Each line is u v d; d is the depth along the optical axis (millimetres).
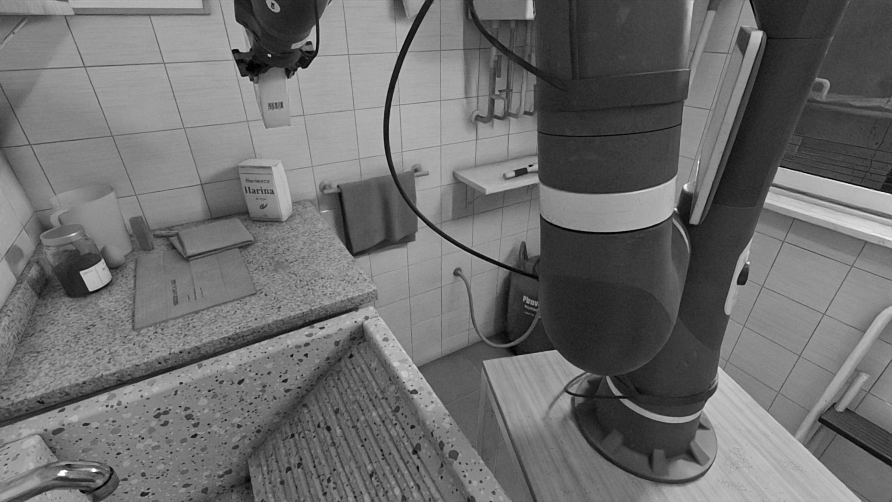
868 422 1041
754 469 591
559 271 349
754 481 576
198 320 767
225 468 785
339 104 1202
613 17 253
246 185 1086
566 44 274
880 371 1018
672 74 264
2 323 686
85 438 625
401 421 653
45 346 708
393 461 622
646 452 596
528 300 1707
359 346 800
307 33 596
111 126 963
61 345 710
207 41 985
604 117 276
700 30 1175
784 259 1137
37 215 965
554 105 292
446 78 1336
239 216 1168
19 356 688
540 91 304
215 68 1016
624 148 281
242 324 757
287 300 820
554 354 794
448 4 1237
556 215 329
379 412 687
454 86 1363
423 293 1697
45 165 934
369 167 1335
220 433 745
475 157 1533
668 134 284
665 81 264
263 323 759
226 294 832
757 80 383
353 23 1128
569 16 255
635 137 277
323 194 1296
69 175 963
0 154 875
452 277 1742
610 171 289
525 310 1741
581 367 395
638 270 321
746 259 474
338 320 796
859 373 1031
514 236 1826
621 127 276
